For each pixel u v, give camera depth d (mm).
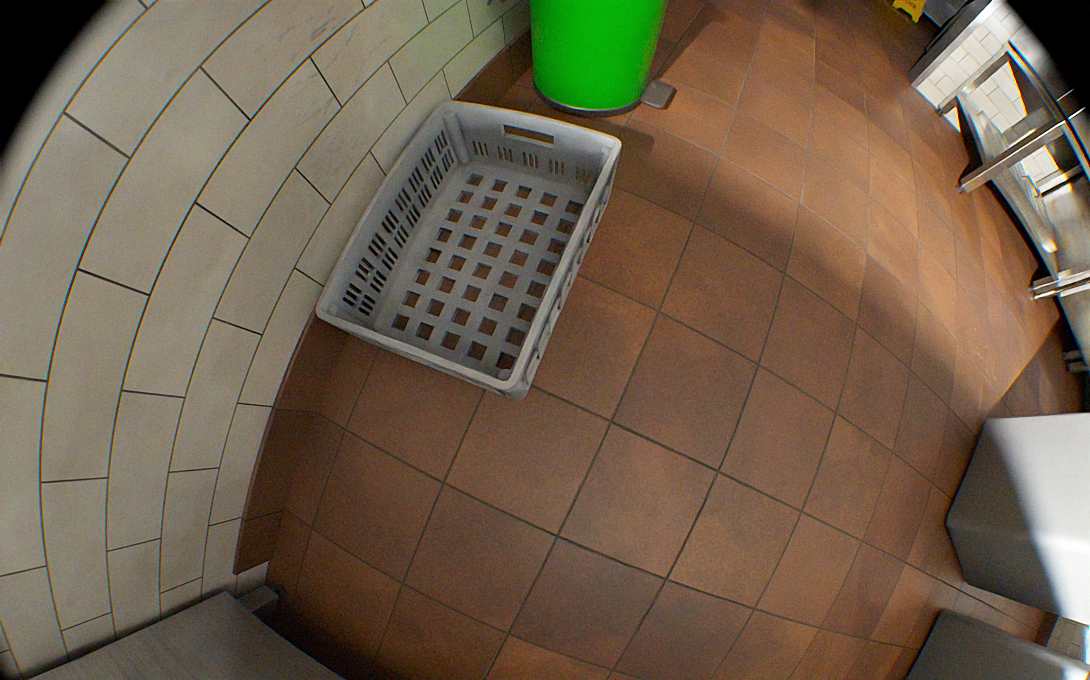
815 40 669
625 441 610
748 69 651
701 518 605
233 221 280
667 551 603
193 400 325
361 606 595
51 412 119
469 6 361
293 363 494
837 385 615
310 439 607
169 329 255
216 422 378
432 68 414
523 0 446
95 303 148
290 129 278
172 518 322
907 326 623
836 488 607
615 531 604
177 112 135
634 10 356
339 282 463
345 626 593
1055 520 250
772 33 664
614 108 610
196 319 290
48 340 102
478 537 602
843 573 600
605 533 604
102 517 197
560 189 615
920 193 642
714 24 660
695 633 596
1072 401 625
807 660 592
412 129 479
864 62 671
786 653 593
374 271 536
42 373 101
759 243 626
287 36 180
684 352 616
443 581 599
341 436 608
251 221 306
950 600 594
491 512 604
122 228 148
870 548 602
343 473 605
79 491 162
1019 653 250
